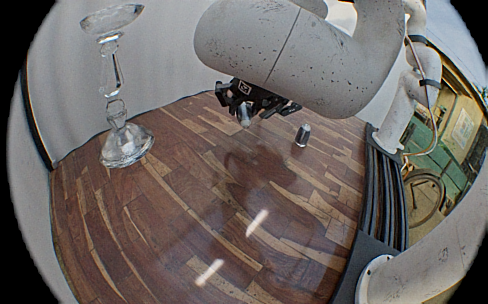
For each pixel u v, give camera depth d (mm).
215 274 167
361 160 434
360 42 88
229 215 245
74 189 176
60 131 187
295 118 555
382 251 172
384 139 456
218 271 172
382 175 374
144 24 266
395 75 527
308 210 275
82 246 112
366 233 209
